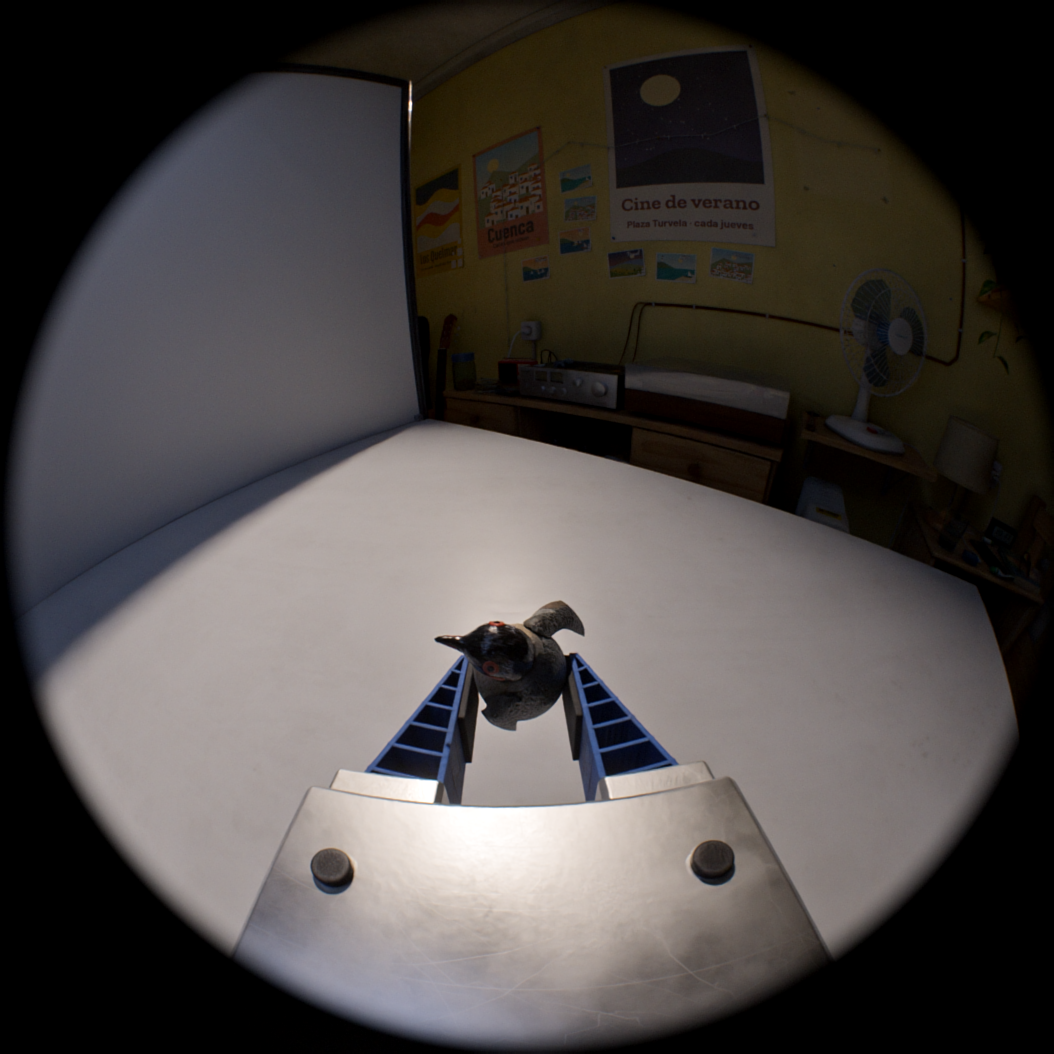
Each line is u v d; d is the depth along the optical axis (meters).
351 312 0.740
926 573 0.333
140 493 0.476
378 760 0.072
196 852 0.114
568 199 1.092
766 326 0.921
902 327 0.515
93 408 0.343
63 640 0.231
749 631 0.308
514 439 0.803
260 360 0.617
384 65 0.774
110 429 0.388
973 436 0.455
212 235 0.409
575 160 0.981
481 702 0.265
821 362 0.854
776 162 0.609
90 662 0.221
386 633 0.328
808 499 0.826
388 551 0.447
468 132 1.126
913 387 0.672
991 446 0.420
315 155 0.472
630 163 0.882
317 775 0.198
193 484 0.576
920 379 0.645
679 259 0.988
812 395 0.918
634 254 1.072
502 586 0.387
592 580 0.390
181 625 0.310
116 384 0.372
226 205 0.396
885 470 0.830
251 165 0.382
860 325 0.631
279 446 0.720
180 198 0.308
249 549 0.456
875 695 0.215
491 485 0.602
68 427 0.303
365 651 0.307
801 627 0.301
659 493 0.559
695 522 0.482
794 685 0.247
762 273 0.845
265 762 0.197
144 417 0.446
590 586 0.381
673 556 0.419
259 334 0.592
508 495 0.568
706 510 0.509
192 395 0.520
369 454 0.777
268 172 0.421
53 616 0.261
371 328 0.797
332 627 0.332
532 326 1.439
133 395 0.411
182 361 0.477
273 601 0.361
